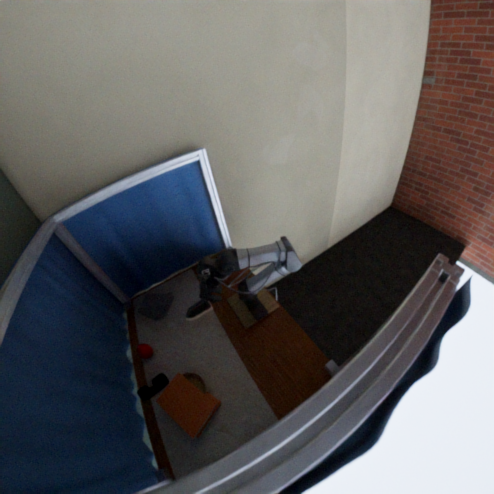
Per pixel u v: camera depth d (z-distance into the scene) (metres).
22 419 0.214
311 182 1.403
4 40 0.263
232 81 0.759
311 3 0.641
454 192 1.652
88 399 0.429
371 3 0.725
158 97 0.662
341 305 1.622
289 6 0.623
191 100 0.732
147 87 0.619
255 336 0.807
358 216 2.138
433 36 1.028
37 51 0.348
